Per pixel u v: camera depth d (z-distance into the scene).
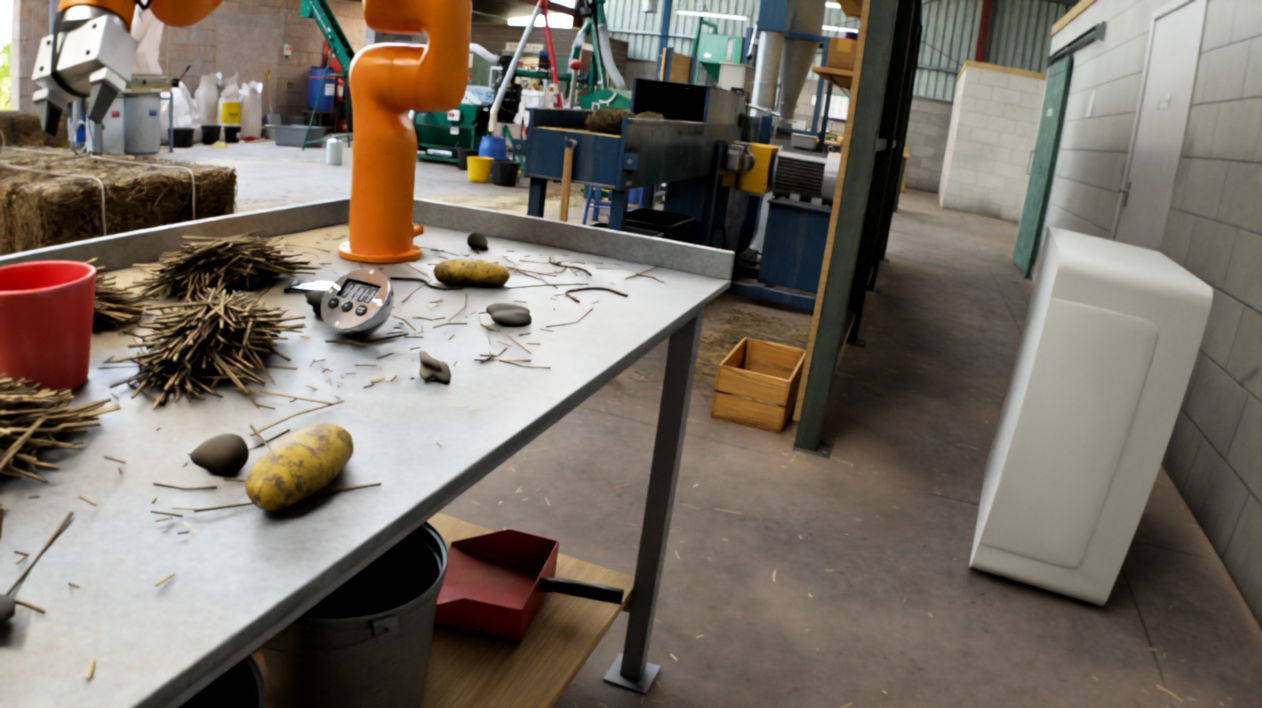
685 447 2.541
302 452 0.472
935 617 1.742
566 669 1.176
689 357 1.247
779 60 4.781
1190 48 3.120
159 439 0.529
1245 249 2.322
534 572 1.416
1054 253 1.822
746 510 2.178
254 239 0.968
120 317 0.736
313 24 13.124
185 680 0.324
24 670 0.296
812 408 2.563
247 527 0.443
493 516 2.003
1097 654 1.613
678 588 1.786
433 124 9.885
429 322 0.868
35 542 0.387
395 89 1.032
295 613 0.445
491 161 8.500
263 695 0.717
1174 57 3.361
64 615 0.337
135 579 0.376
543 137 2.796
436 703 1.068
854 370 3.521
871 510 2.241
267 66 12.393
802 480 2.393
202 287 0.856
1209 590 1.891
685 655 1.556
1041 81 11.775
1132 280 1.580
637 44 18.478
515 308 0.891
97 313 0.722
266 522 0.451
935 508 2.286
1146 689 1.487
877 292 5.248
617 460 2.398
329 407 0.622
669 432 1.294
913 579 1.898
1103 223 4.459
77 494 0.442
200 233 1.070
